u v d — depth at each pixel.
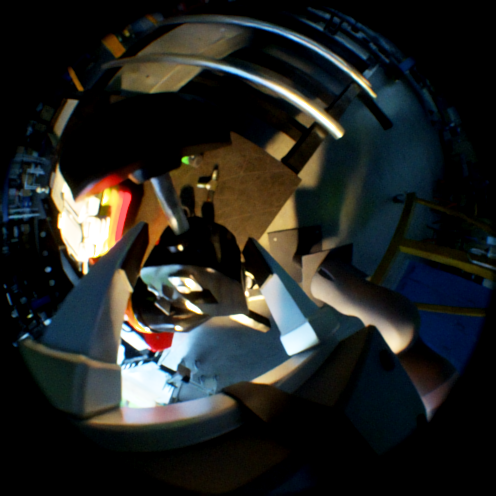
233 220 0.281
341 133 0.210
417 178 0.742
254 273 0.069
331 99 0.300
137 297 0.066
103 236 0.143
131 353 0.568
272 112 0.323
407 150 0.647
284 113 0.323
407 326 0.110
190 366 1.252
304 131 0.343
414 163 0.686
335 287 0.392
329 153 0.740
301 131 0.344
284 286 0.051
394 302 0.162
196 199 0.267
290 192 0.270
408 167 0.715
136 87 0.169
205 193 0.265
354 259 0.957
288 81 0.547
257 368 1.278
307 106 0.195
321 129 0.239
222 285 0.051
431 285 0.517
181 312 0.070
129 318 0.063
